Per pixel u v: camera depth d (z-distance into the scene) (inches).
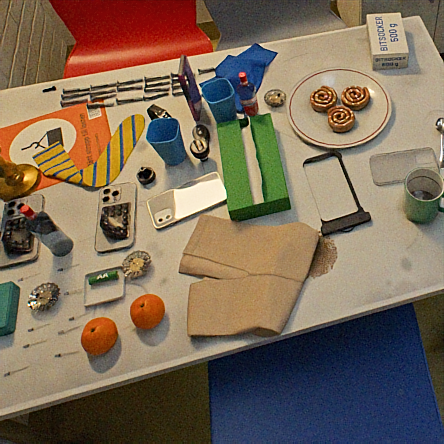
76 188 44.00
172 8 68.22
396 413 43.54
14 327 36.71
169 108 49.57
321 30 72.12
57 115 48.76
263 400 43.94
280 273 38.73
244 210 41.32
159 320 36.52
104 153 46.12
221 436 41.81
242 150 44.37
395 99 50.85
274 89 51.33
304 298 38.63
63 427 57.89
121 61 68.35
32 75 73.06
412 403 43.79
